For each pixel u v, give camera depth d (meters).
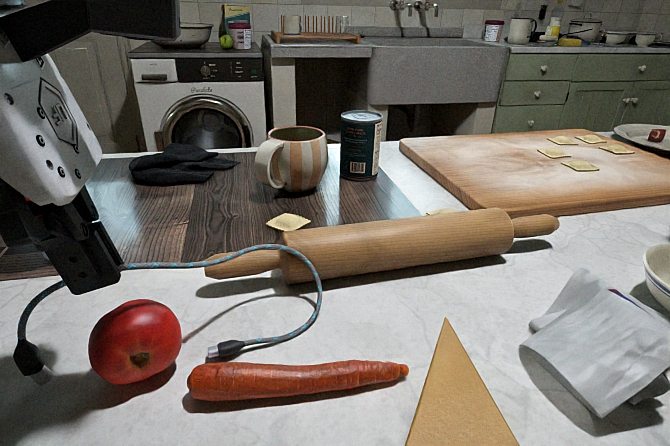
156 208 0.588
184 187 0.654
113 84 2.466
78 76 2.410
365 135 0.656
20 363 0.299
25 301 0.408
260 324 0.387
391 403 0.315
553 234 0.554
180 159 0.707
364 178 0.691
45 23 0.213
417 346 0.368
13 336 0.366
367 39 2.483
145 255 0.482
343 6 2.537
